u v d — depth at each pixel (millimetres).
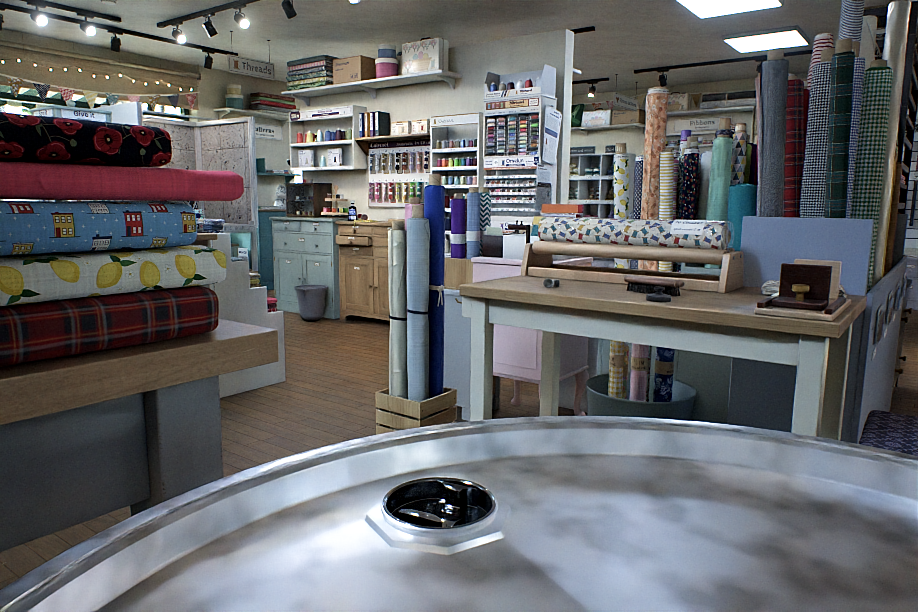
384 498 412
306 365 4186
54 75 6143
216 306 756
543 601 325
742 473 482
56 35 6018
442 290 2105
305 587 335
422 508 429
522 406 3387
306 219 5869
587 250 2017
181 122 6333
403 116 5632
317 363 4240
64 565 305
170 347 695
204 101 7408
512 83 4656
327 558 362
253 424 3076
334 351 4582
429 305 2103
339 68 5667
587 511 420
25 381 581
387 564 357
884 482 448
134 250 706
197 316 736
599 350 2762
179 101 7142
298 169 6250
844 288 1816
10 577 1818
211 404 791
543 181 4601
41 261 611
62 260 625
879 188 1975
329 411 3277
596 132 8956
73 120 621
